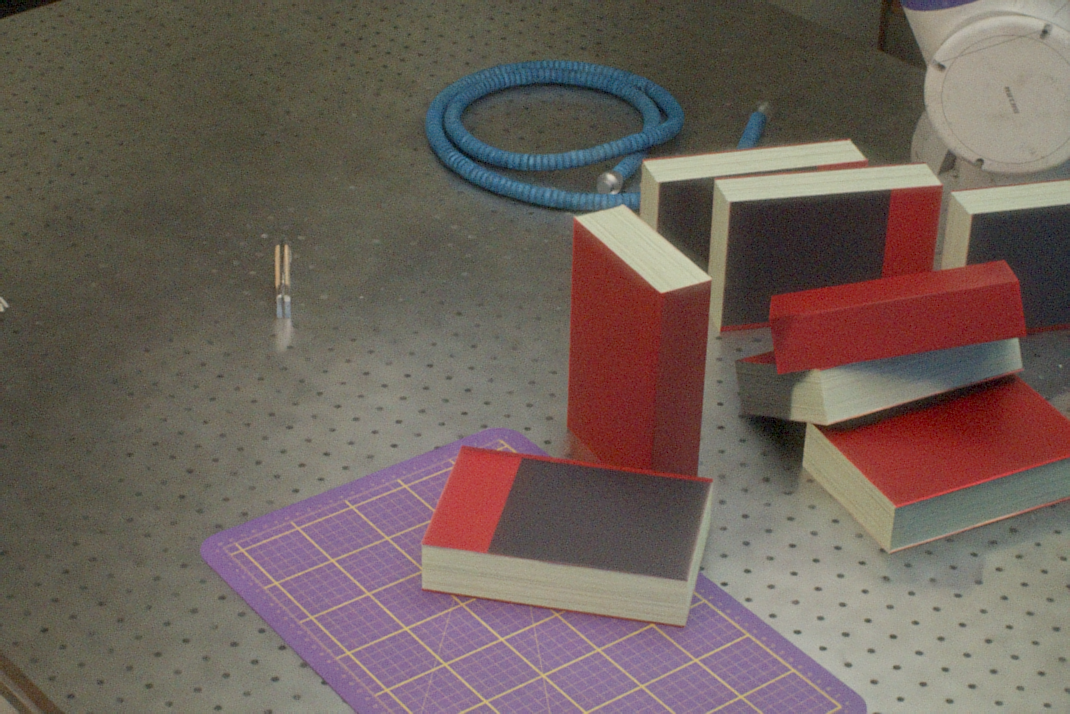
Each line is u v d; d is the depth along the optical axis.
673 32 2.585
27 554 1.729
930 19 1.991
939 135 2.027
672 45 2.554
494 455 1.773
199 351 1.984
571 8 2.638
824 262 2.012
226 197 2.227
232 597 1.691
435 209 2.213
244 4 2.634
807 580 1.722
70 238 2.152
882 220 2.001
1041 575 1.730
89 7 2.623
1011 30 1.955
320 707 1.587
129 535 1.753
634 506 1.719
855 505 1.785
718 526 1.779
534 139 2.346
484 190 2.248
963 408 1.847
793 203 1.973
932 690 1.612
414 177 2.269
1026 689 1.614
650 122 2.347
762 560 1.742
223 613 1.674
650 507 1.718
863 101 2.442
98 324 2.019
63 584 1.698
